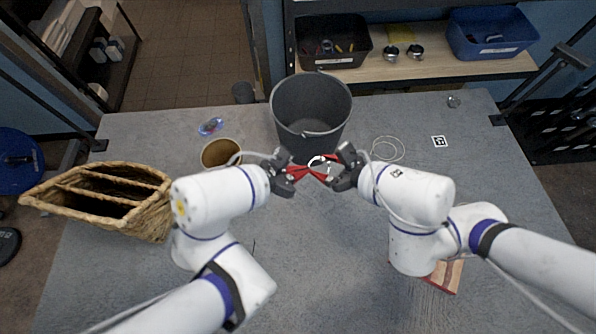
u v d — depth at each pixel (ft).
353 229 3.043
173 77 8.223
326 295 2.720
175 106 7.664
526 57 4.221
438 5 2.963
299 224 3.075
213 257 1.529
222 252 1.552
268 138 3.652
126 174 3.269
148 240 2.771
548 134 6.861
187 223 1.371
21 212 6.170
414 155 3.506
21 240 5.842
